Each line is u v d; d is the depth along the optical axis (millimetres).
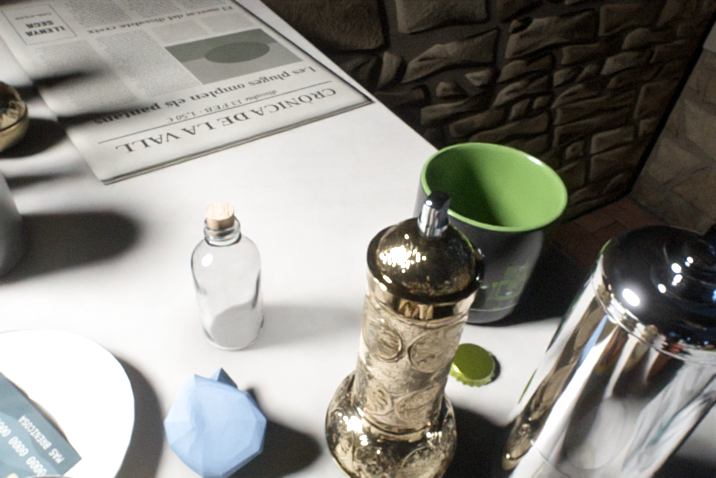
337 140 545
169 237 429
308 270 413
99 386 318
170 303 382
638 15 1527
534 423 226
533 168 379
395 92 1239
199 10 732
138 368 344
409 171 515
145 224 438
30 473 281
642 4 1515
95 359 329
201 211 454
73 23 676
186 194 468
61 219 435
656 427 187
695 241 174
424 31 1179
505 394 348
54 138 512
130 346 355
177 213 450
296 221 453
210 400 290
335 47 1075
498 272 345
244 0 783
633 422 188
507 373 359
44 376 322
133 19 696
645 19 1561
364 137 552
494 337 380
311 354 359
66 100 551
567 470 218
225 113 554
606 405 190
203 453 284
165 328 367
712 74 1821
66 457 288
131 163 483
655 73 1784
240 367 349
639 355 173
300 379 345
